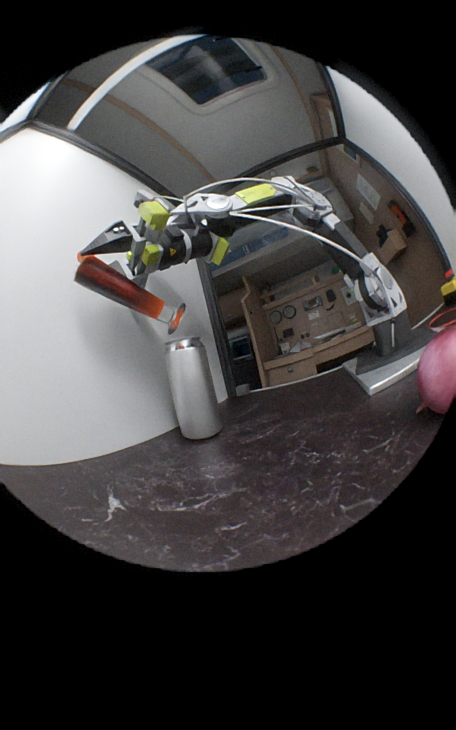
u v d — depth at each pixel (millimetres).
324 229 236
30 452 57
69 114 206
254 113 441
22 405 84
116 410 190
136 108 346
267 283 1642
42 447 75
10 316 109
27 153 103
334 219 218
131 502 55
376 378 125
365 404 106
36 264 156
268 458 107
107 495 57
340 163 551
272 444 131
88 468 93
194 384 214
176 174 812
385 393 93
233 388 422
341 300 1144
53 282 177
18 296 124
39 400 108
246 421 225
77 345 184
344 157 466
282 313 1472
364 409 99
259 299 1599
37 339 137
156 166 726
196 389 211
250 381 1391
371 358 184
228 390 429
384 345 155
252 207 262
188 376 217
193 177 857
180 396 211
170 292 400
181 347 232
